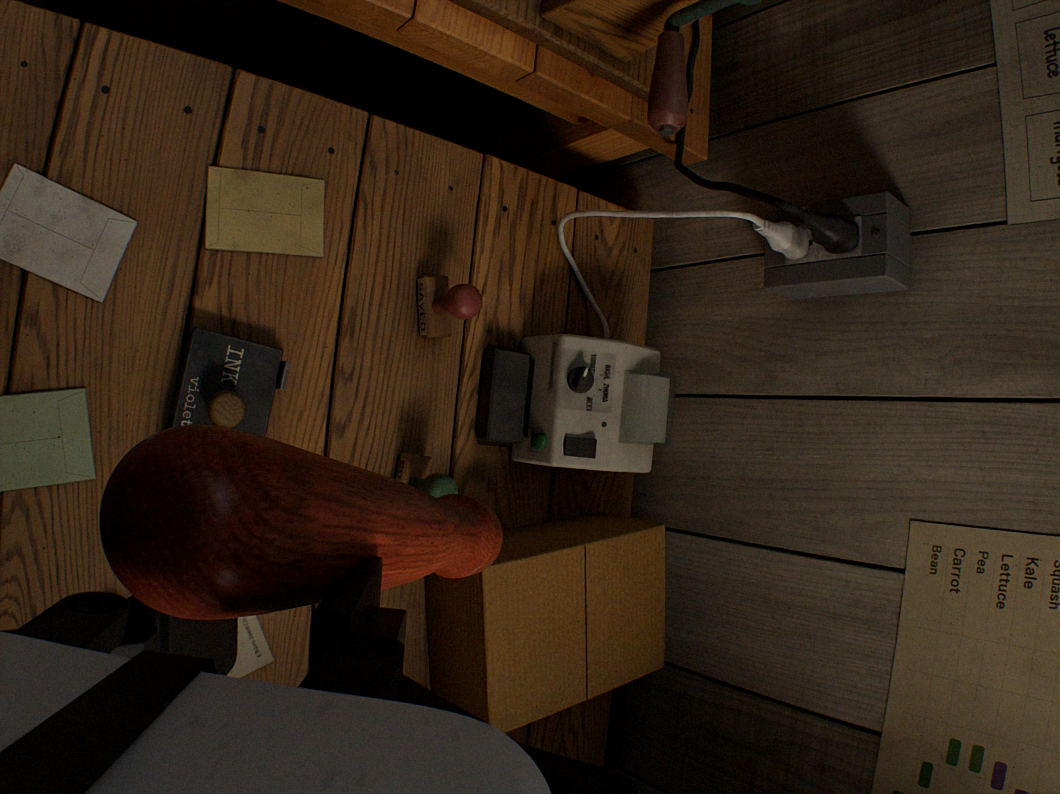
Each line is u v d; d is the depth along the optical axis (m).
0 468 0.366
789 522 0.606
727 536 0.656
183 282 0.446
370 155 0.535
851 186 0.594
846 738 0.530
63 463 0.392
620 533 0.594
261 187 0.477
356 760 0.060
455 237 0.588
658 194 0.780
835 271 0.547
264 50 0.973
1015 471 0.461
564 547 0.550
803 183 0.634
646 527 0.614
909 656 0.501
